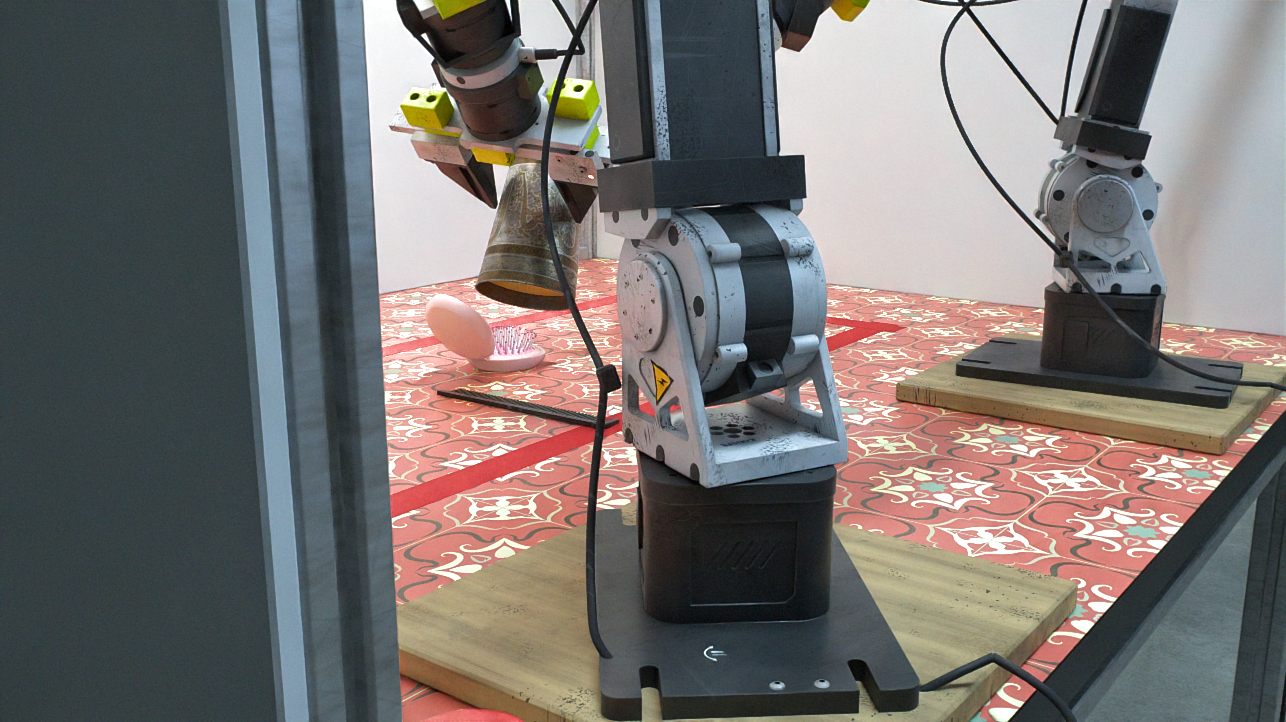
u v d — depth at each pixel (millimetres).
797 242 521
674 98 525
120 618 220
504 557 667
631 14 518
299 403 188
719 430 554
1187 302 1279
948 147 1408
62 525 228
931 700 483
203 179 178
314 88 187
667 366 521
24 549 240
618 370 1091
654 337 522
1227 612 2317
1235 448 860
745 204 551
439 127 866
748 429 561
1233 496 832
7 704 260
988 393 950
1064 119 986
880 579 600
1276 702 1250
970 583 595
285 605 191
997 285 1404
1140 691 2021
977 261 1413
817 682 475
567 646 530
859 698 485
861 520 722
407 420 933
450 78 809
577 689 492
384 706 211
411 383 1046
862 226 1495
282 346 185
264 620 191
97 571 223
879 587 590
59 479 225
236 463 187
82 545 224
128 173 190
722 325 505
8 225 218
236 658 198
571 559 625
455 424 922
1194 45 1229
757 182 536
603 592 561
